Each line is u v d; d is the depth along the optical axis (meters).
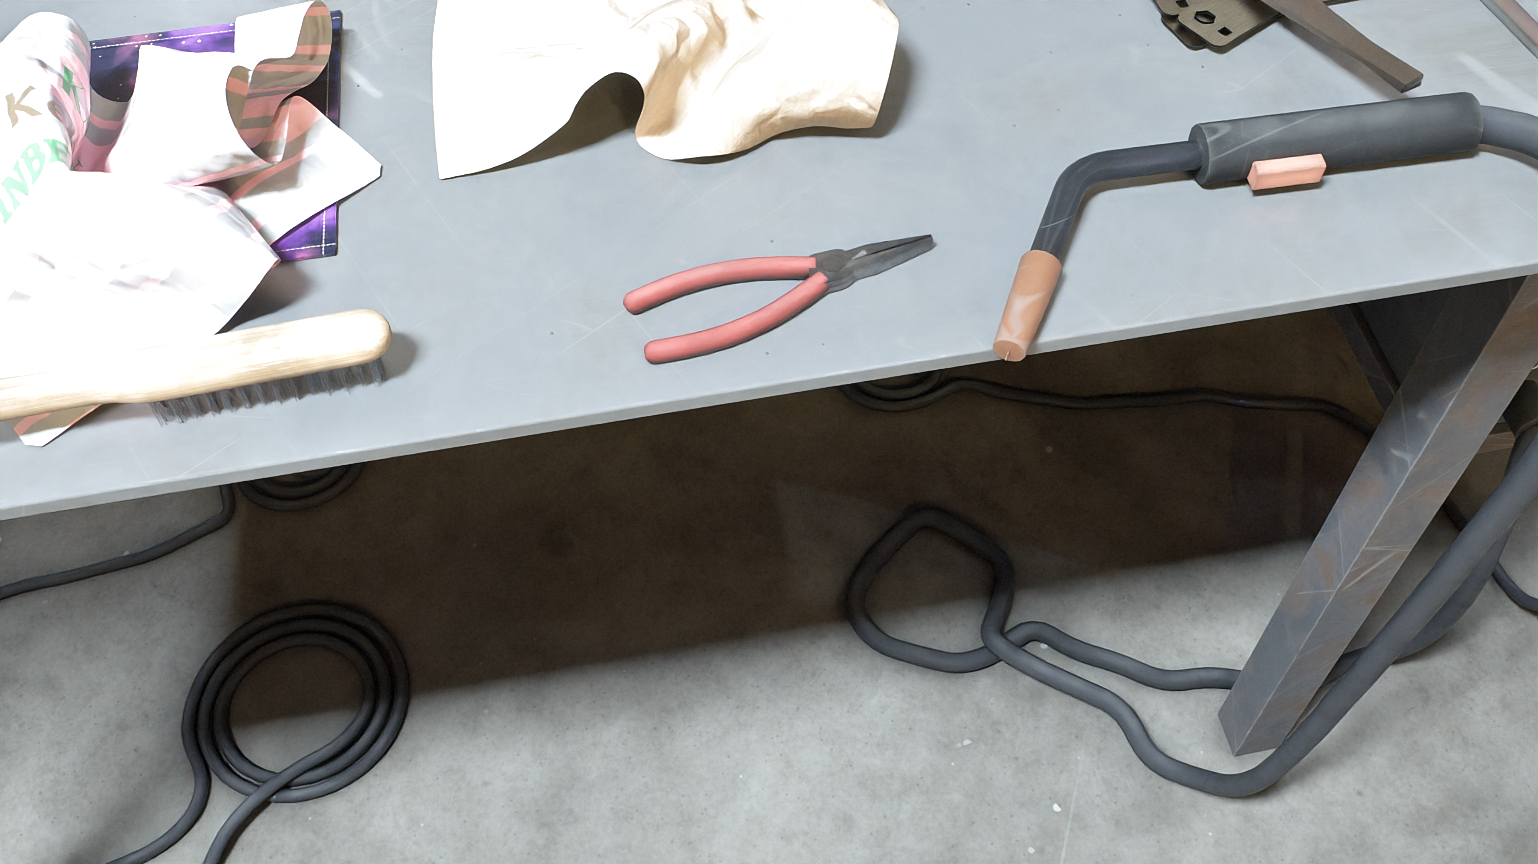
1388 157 0.827
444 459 1.775
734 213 0.830
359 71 0.902
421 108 0.882
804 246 0.815
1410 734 1.556
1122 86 0.883
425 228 0.827
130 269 0.757
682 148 0.846
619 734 1.572
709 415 1.805
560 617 1.652
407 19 0.928
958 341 0.776
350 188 0.841
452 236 0.824
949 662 1.591
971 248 0.812
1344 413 1.775
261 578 1.686
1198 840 1.496
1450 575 1.027
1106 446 1.769
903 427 1.790
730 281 0.796
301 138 0.861
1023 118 0.868
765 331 0.778
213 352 0.734
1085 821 1.509
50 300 0.780
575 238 0.821
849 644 1.627
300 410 0.758
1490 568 1.348
